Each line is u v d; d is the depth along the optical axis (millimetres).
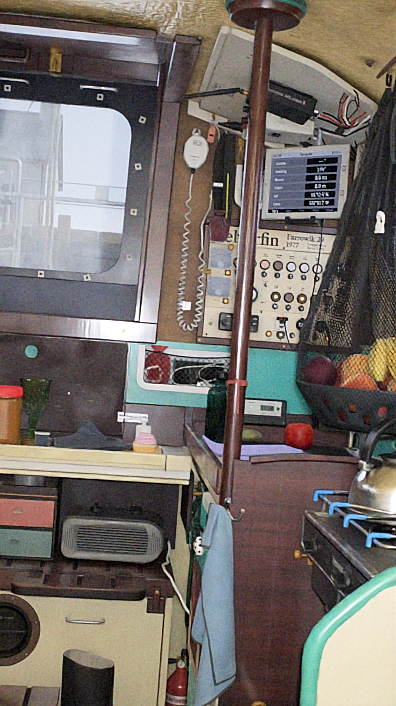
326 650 1212
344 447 2689
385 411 1745
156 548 2501
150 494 2713
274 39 2012
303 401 2746
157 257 2687
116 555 2497
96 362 2682
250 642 1785
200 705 1696
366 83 2094
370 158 1704
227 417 1791
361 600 1213
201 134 2708
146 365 2690
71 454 2367
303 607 1792
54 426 2676
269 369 2735
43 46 2613
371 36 1836
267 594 1785
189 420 2726
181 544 2733
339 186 2366
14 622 2383
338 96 2170
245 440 2663
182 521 2731
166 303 2711
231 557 1738
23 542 2476
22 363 2664
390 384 1741
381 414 1702
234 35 2014
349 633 1214
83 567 2448
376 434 1599
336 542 1480
